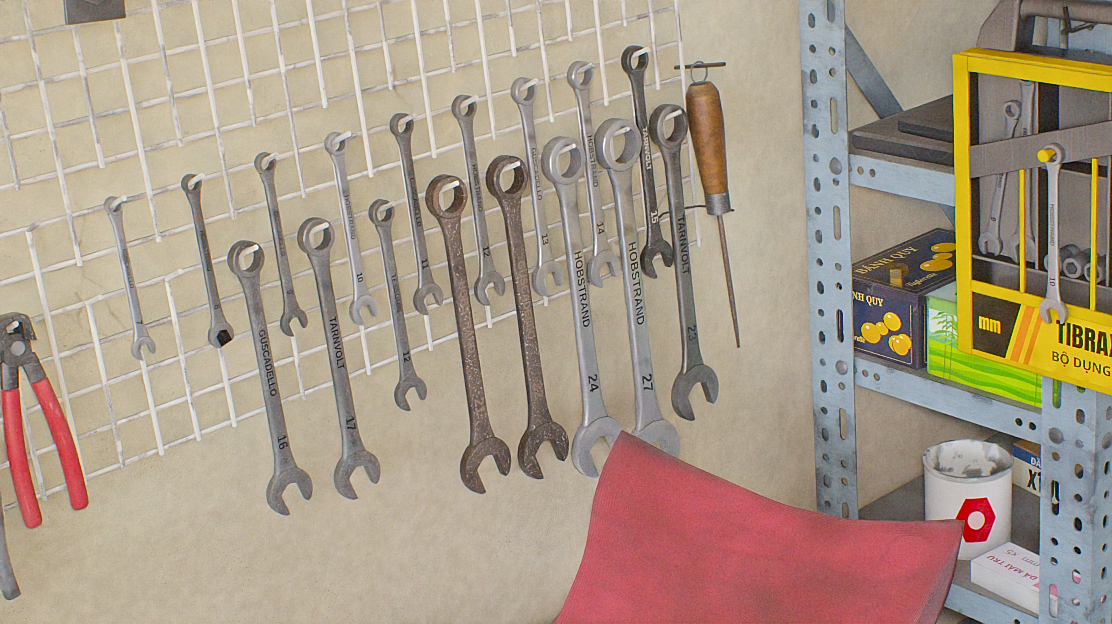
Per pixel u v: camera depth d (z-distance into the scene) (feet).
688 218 4.974
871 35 5.320
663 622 4.260
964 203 4.471
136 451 3.964
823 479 5.438
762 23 4.995
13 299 3.688
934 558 4.630
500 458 4.518
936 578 4.606
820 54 4.924
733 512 4.526
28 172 3.648
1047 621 4.906
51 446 3.760
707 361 5.161
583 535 4.980
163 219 3.879
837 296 5.155
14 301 3.691
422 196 4.264
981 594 5.085
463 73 4.334
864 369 5.666
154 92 3.796
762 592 4.416
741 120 5.027
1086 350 4.323
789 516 4.576
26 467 3.629
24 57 3.587
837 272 5.126
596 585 4.241
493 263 4.535
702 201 4.996
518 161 4.335
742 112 5.023
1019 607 5.001
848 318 5.147
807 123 5.041
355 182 4.195
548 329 4.714
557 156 4.504
